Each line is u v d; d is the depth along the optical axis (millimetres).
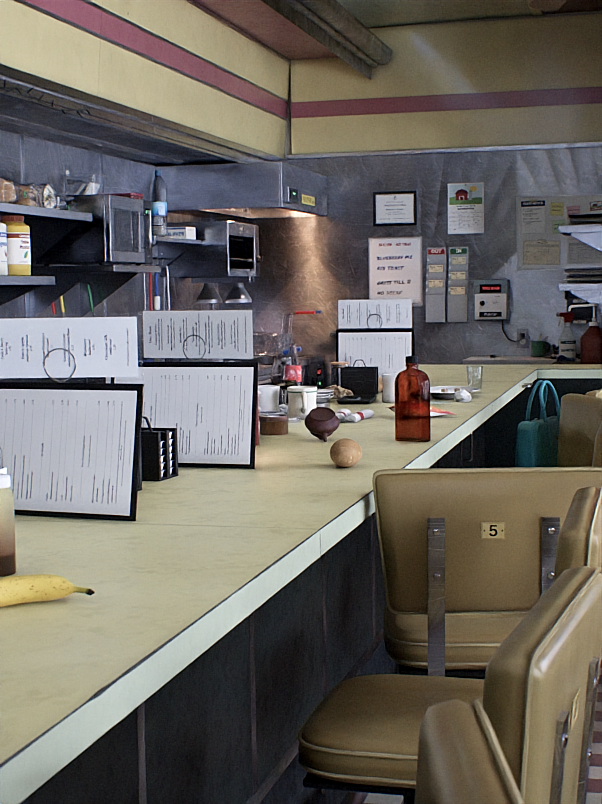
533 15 7971
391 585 2543
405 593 2541
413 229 8284
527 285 8141
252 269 8004
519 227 8114
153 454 2763
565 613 1402
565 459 4218
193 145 6725
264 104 7920
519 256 8128
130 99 5946
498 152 8118
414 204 8253
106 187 6854
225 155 7236
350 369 4868
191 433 2981
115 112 5782
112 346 2442
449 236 8233
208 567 1899
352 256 8392
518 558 2523
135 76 5978
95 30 5523
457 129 8148
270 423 3594
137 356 2438
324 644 3255
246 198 7403
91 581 1820
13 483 2381
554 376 6269
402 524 2519
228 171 7416
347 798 2948
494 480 2500
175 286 7852
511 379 5598
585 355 6667
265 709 2767
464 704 1106
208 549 2031
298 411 4009
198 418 2980
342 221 8389
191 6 6587
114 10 5691
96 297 6522
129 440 2303
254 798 2681
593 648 1555
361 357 5063
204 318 3062
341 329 5084
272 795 2818
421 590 2539
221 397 2970
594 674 1529
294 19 6485
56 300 6286
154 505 2456
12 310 5855
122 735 2018
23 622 1599
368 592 3768
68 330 2449
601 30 7894
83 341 2447
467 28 8083
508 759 1260
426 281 8251
